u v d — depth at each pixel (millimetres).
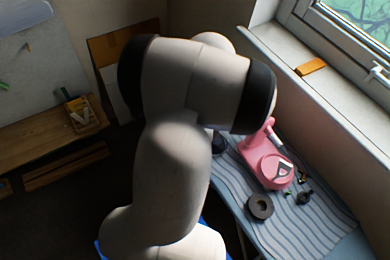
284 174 772
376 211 833
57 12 1134
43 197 1646
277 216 818
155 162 263
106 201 1662
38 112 1516
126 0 1308
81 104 1427
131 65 290
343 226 816
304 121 934
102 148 1832
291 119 990
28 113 1479
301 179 870
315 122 890
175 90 284
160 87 286
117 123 1988
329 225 815
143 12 1422
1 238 1503
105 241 431
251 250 1568
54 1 1119
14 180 1691
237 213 815
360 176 826
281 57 902
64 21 1213
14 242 1497
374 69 751
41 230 1542
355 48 806
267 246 767
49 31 1179
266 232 789
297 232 796
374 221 859
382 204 801
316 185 885
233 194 846
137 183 300
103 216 1611
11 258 1453
